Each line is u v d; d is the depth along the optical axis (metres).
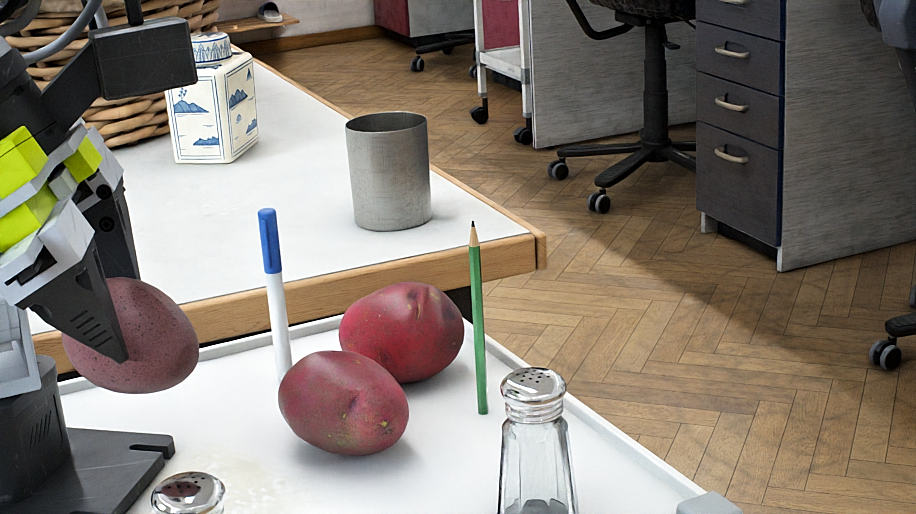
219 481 0.640
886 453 2.481
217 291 1.137
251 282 1.153
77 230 0.584
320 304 1.158
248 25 6.274
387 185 1.242
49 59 1.532
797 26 3.170
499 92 5.482
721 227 3.697
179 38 0.607
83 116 1.576
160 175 1.495
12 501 0.785
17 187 0.563
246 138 1.563
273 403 0.925
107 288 0.614
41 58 0.656
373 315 0.918
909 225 3.535
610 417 2.700
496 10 5.376
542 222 3.882
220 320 1.124
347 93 5.631
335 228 1.278
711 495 0.753
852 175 3.391
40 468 0.809
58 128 0.617
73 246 0.568
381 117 1.298
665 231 3.748
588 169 4.364
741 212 3.474
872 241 3.494
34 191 0.563
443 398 0.918
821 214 3.388
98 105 1.575
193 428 0.895
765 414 2.668
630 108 4.699
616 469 0.811
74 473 0.820
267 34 6.586
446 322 0.922
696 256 3.546
